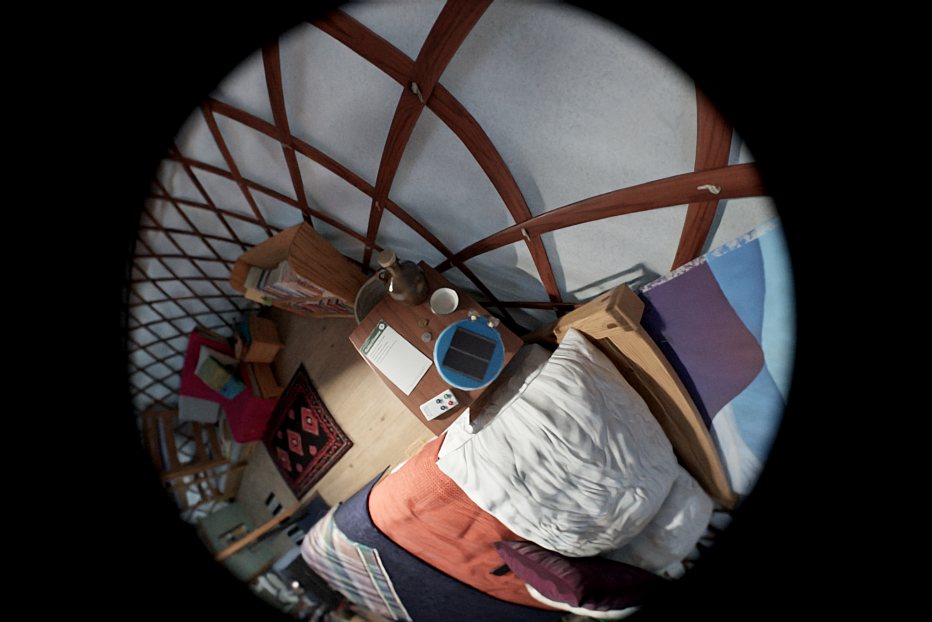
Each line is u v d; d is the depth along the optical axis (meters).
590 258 0.313
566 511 0.162
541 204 0.270
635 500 0.130
